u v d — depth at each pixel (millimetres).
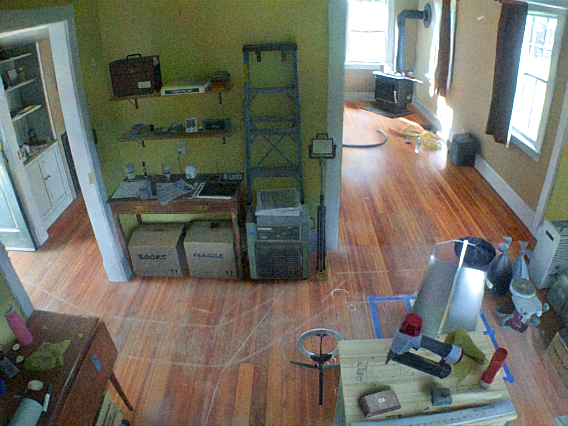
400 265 3060
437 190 4181
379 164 4807
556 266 2489
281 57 2495
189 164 2913
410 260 3111
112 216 2692
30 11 1531
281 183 2989
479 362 1280
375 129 6004
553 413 1736
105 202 2591
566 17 2528
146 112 2695
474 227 3508
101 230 2659
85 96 2267
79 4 2022
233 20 2363
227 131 2608
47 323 1533
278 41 2438
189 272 3033
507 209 3788
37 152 3401
